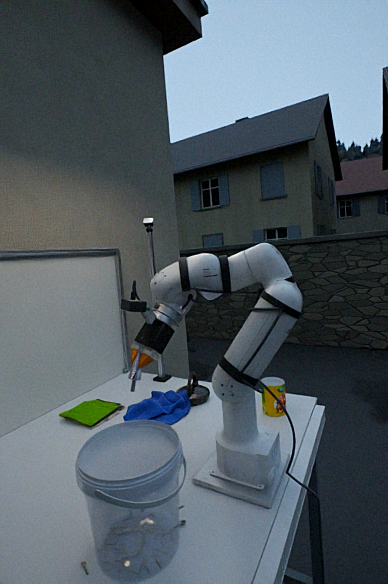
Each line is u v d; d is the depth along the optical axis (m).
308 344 4.689
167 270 0.725
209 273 0.685
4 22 1.160
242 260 0.696
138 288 1.764
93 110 1.524
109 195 1.595
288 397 1.133
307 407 1.051
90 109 1.508
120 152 1.680
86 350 1.338
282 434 0.908
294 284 0.654
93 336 1.374
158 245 1.948
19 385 1.083
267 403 1.013
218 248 5.234
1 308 1.041
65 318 1.254
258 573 0.524
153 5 1.845
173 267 0.722
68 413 1.098
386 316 4.163
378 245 4.135
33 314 1.137
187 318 5.692
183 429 0.978
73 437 0.983
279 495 0.683
